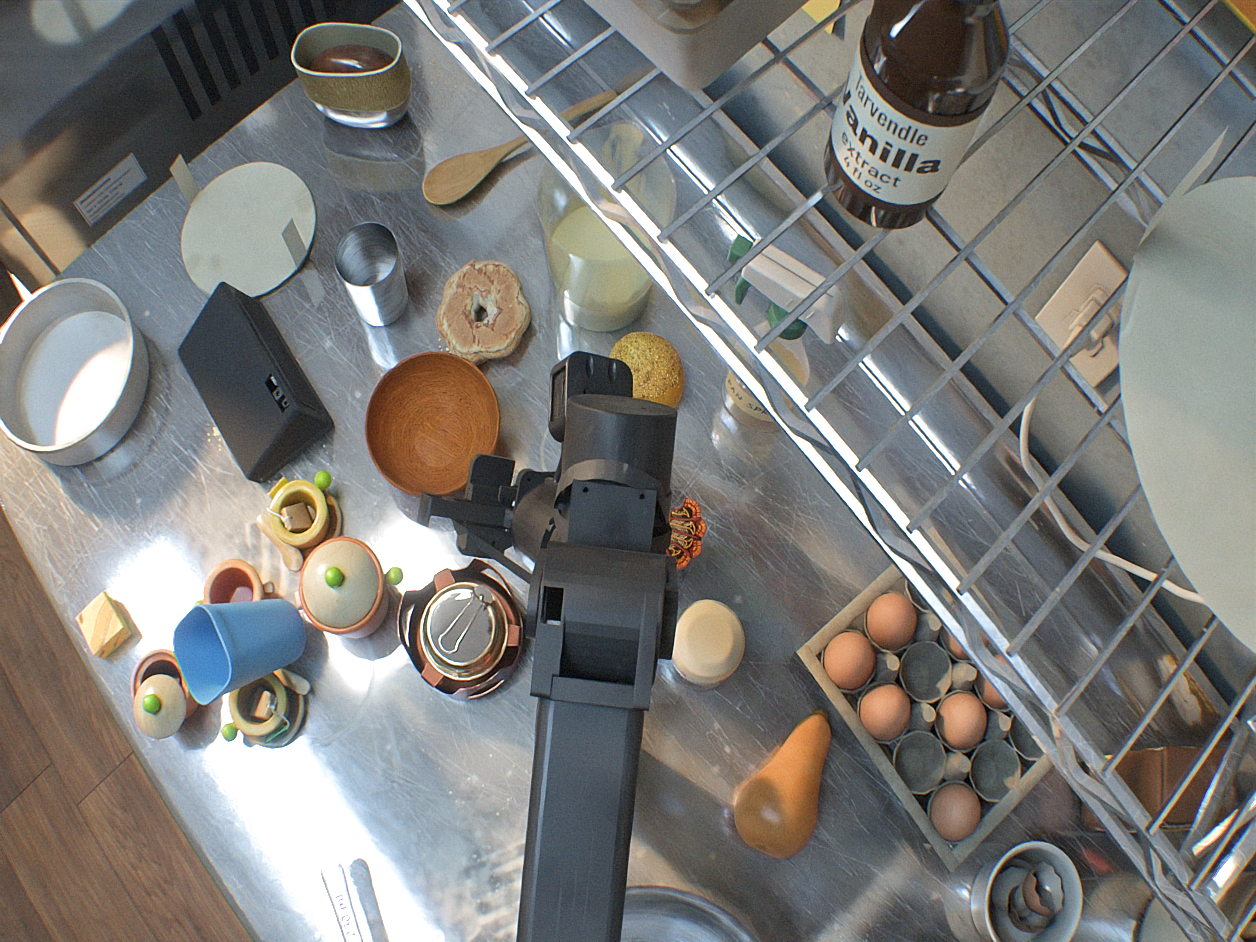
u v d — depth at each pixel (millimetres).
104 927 1607
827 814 845
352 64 939
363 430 928
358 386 940
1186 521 325
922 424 930
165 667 836
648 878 827
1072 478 853
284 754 845
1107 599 830
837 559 908
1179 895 310
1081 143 388
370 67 943
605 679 508
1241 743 397
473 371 895
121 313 950
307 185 1000
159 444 919
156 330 951
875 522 345
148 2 921
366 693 862
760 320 971
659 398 915
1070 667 885
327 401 935
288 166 1006
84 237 1085
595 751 485
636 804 844
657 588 492
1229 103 500
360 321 959
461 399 919
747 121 953
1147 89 547
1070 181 651
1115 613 830
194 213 980
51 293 912
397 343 953
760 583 900
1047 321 753
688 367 955
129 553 889
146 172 1092
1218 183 366
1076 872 784
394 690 864
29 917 1601
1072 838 841
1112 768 302
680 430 937
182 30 982
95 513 898
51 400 926
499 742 855
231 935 1618
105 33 906
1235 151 373
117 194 1079
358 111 984
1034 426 859
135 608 875
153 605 876
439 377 914
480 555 670
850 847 837
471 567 865
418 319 961
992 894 801
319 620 810
